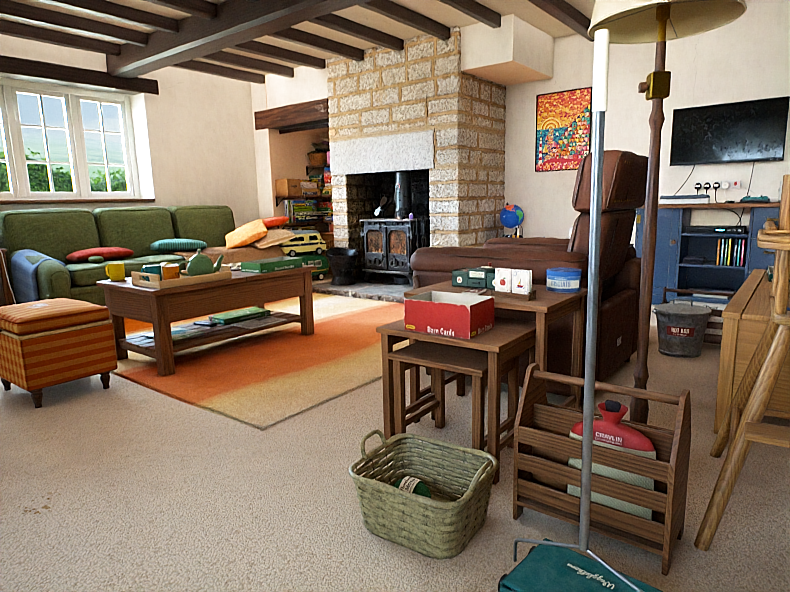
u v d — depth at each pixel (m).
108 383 2.552
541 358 1.698
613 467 1.244
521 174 5.070
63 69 4.463
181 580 1.232
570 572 1.136
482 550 1.311
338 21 3.993
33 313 2.315
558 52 4.686
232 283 2.928
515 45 4.121
